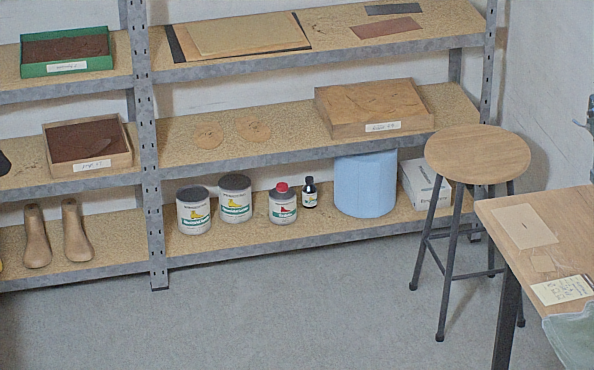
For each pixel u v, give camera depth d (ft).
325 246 14.037
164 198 14.044
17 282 12.960
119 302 13.250
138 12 11.741
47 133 13.013
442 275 13.578
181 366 12.412
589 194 10.285
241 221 13.725
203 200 13.382
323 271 13.662
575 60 11.678
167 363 12.450
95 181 12.566
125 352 12.589
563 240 9.762
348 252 13.941
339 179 13.701
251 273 13.646
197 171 12.781
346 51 12.470
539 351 12.527
